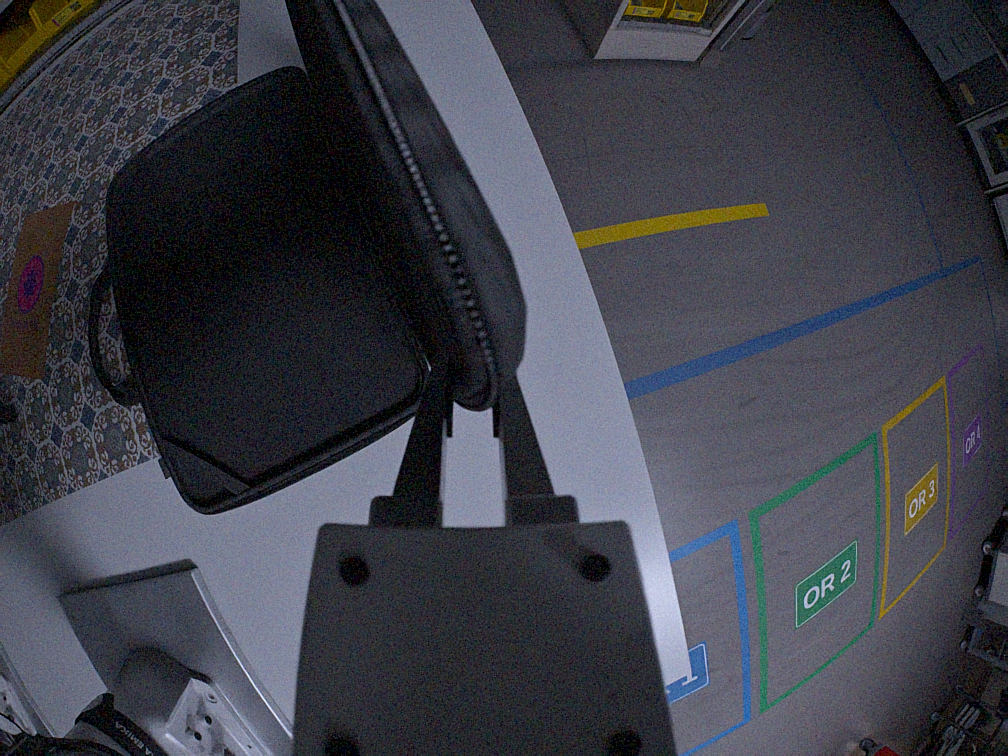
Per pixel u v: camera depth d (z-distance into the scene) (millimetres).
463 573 79
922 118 1554
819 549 1309
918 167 1488
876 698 1457
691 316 1219
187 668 296
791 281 1282
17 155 251
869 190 1381
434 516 104
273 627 328
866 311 1349
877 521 1368
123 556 302
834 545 1323
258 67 323
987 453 1602
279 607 330
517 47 1150
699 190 1231
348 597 72
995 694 1685
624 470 374
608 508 372
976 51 1009
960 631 1657
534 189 364
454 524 354
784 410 1272
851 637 1369
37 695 240
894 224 1407
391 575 77
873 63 1481
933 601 1513
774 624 1282
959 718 1413
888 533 1386
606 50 1139
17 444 272
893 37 1597
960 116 1599
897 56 1570
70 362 292
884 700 1480
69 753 101
